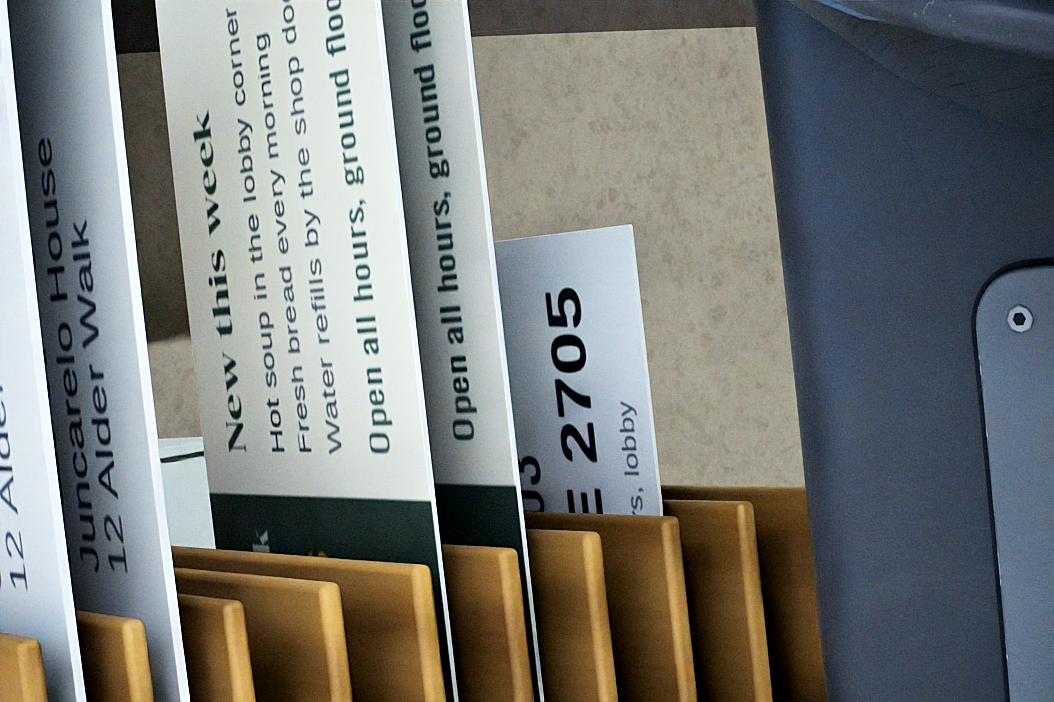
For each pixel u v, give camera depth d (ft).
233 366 1.826
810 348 1.112
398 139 1.734
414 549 1.643
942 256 1.064
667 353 3.504
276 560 1.721
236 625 1.489
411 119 1.717
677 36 3.538
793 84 1.103
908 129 1.068
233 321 1.818
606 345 1.796
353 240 1.663
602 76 3.451
